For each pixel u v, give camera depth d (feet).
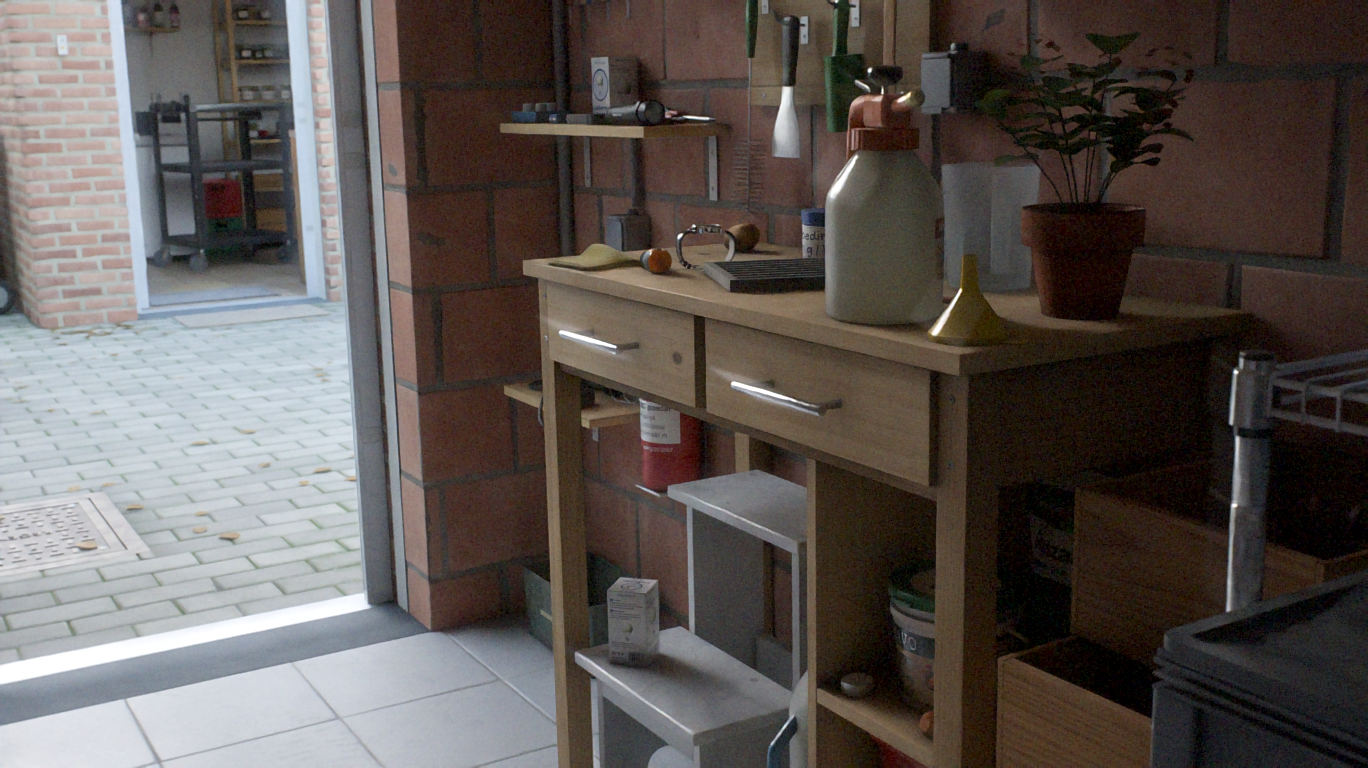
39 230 23.107
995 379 4.605
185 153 32.368
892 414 4.850
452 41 9.294
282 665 9.353
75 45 22.964
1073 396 4.857
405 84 9.186
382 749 8.129
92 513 12.877
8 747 8.248
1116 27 5.544
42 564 11.489
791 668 7.574
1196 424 5.206
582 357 6.807
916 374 4.718
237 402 17.461
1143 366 5.013
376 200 9.798
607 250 6.925
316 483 13.760
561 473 7.270
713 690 6.906
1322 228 4.890
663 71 8.484
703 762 6.598
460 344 9.659
